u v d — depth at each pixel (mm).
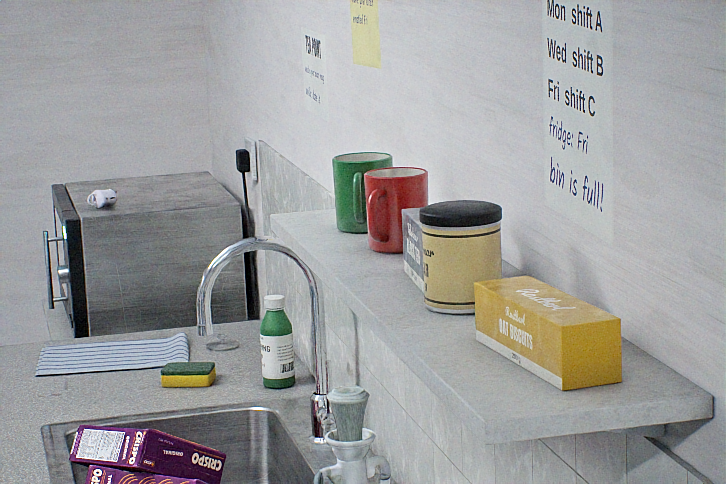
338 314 3098
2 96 4413
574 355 1587
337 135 3021
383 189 2171
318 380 2963
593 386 1599
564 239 1919
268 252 3765
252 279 3922
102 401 3285
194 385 3347
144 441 2777
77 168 4489
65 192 4193
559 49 1878
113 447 2836
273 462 3182
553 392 1588
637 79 1673
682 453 1647
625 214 1735
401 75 2553
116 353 3595
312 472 2851
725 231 1509
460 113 2271
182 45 4492
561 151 1900
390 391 2757
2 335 4524
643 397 1561
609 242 1783
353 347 2999
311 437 2986
